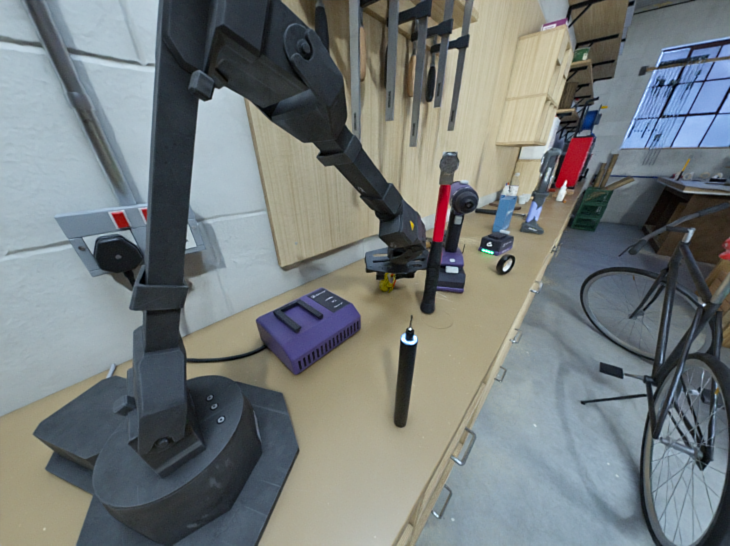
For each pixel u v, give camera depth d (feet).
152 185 0.467
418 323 1.599
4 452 0.901
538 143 4.508
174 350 0.589
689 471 3.118
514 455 3.367
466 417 2.130
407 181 2.747
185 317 1.496
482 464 3.277
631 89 12.552
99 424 0.831
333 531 0.705
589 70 6.890
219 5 0.387
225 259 1.567
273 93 0.612
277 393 1.100
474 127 3.625
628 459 3.275
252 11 0.414
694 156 11.927
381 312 1.720
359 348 1.397
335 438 0.946
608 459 3.285
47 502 0.765
